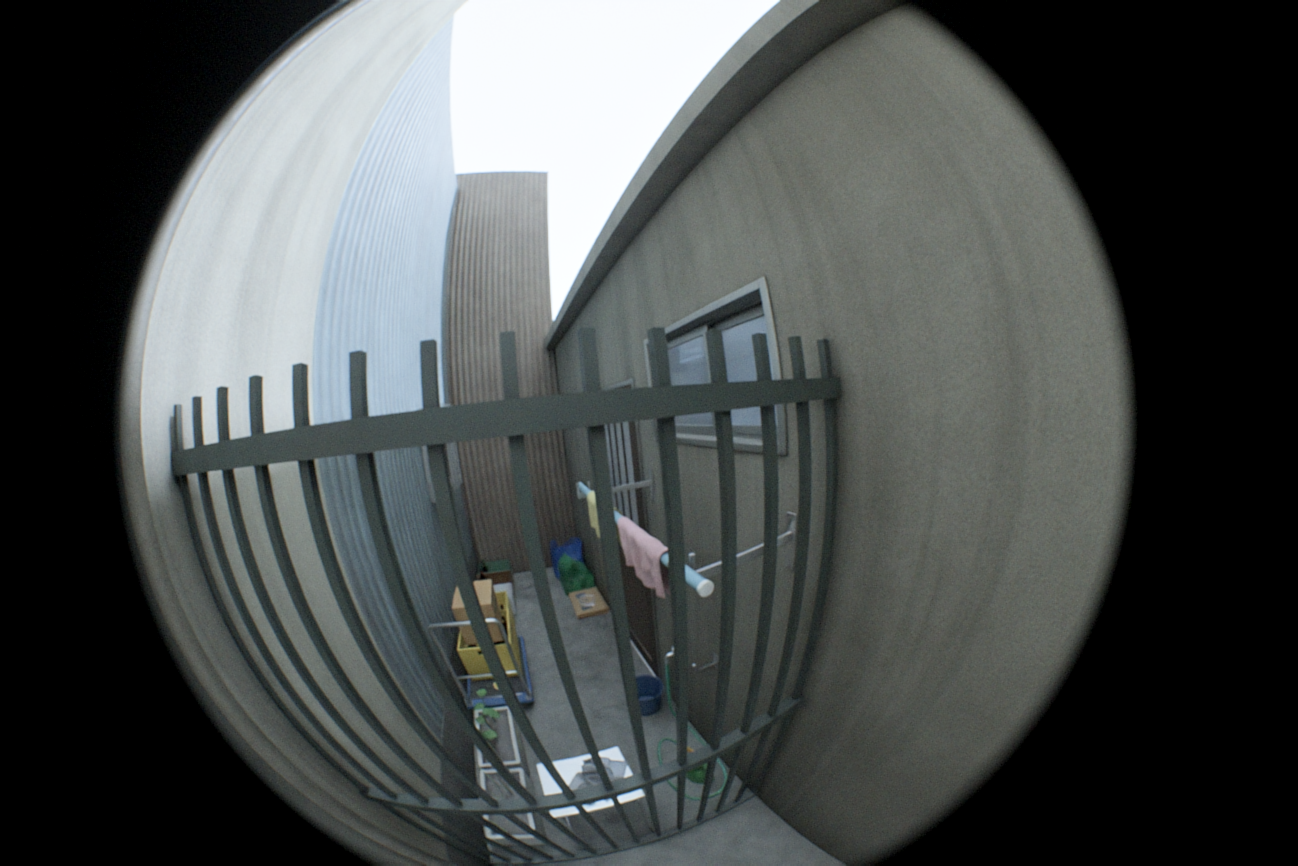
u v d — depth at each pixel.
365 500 0.279
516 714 0.331
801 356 0.512
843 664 0.494
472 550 3.229
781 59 0.314
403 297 1.651
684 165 0.824
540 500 3.629
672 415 0.403
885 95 0.202
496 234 3.368
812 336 0.595
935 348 0.339
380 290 1.251
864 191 0.373
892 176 0.302
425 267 2.148
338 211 0.662
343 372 0.910
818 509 0.622
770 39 0.257
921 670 0.292
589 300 2.138
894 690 0.334
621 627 0.392
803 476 0.524
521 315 3.529
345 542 0.766
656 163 0.832
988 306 0.224
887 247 0.376
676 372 1.293
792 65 0.324
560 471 3.716
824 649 0.561
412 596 1.233
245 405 0.350
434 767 0.553
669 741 1.149
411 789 0.221
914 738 0.211
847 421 0.540
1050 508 0.125
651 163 0.860
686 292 1.030
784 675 0.544
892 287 0.393
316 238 0.572
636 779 0.418
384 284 1.297
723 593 0.469
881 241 0.383
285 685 0.164
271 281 0.397
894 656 0.369
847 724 0.414
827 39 0.190
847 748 0.374
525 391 3.565
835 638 0.536
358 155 0.641
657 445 1.393
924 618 0.330
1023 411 0.190
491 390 3.424
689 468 1.158
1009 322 0.193
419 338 2.092
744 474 0.869
